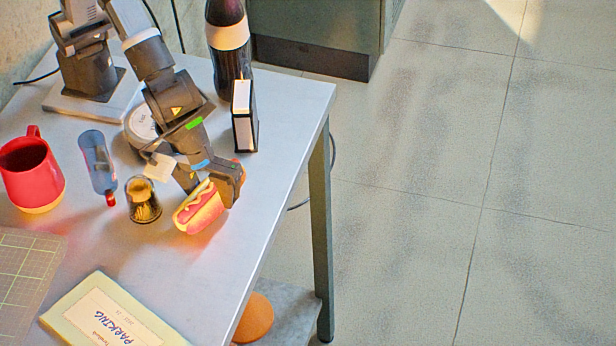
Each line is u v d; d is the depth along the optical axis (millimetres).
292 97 1632
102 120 1613
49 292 1379
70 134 1593
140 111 1565
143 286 1378
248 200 1480
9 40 1643
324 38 2789
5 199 1502
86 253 1423
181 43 2228
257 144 1552
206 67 1693
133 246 1428
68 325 1329
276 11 2770
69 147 1573
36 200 1449
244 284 1373
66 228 1457
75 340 1312
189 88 1279
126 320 1330
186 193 1472
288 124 1589
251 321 2033
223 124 1595
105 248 1428
